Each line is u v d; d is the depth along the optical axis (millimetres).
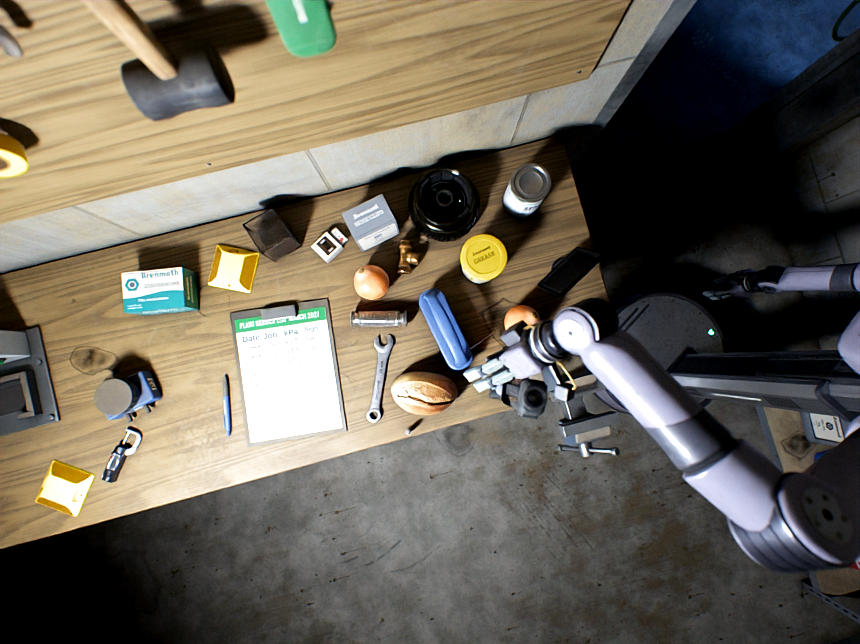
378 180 1018
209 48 464
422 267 1001
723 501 469
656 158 1955
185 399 976
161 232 997
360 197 1008
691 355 1592
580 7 616
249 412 971
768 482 450
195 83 464
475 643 1822
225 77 488
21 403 961
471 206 941
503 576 1839
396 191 1010
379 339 990
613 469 1872
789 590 1854
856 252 1652
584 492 1864
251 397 973
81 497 955
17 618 1801
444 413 982
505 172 1017
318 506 1844
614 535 1856
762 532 454
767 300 1924
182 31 490
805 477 461
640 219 1937
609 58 783
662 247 1931
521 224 1010
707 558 1856
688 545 1858
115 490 962
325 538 1837
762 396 1178
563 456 1872
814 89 1472
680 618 1840
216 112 632
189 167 748
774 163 1868
